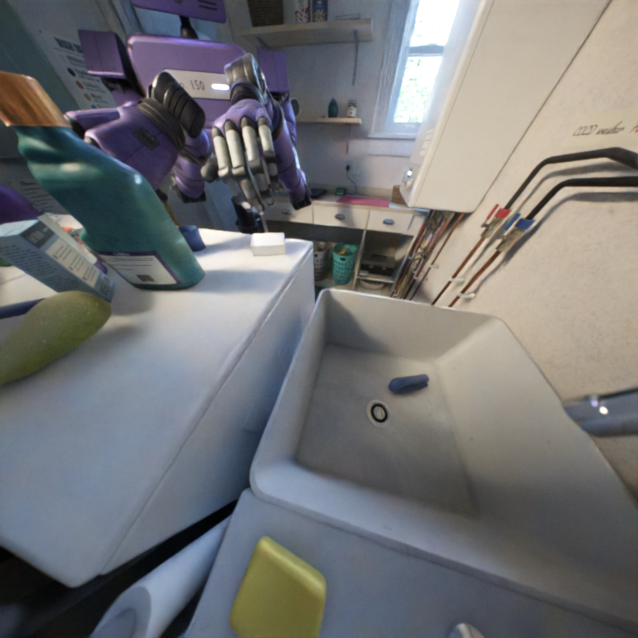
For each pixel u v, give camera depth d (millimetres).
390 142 1278
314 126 1316
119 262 297
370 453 485
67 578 119
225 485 296
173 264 315
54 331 208
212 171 337
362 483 440
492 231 559
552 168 446
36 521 135
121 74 602
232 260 453
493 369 452
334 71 1097
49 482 151
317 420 539
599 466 253
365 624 159
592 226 347
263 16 996
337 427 527
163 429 183
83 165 204
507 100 504
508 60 455
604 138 349
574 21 396
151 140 356
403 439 511
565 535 269
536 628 159
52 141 192
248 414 332
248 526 198
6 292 340
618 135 328
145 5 540
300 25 895
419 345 631
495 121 539
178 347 256
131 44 575
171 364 236
